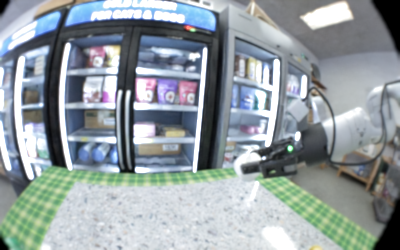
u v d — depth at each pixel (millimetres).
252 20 858
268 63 1373
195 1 1377
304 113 152
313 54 2483
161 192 618
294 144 206
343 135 117
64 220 275
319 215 359
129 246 292
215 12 818
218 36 872
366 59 928
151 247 309
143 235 353
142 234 356
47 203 297
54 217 257
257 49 1058
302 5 1100
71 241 209
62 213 301
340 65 1913
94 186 546
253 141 2026
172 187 670
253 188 680
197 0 1381
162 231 387
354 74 1507
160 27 747
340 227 212
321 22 1281
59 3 431
